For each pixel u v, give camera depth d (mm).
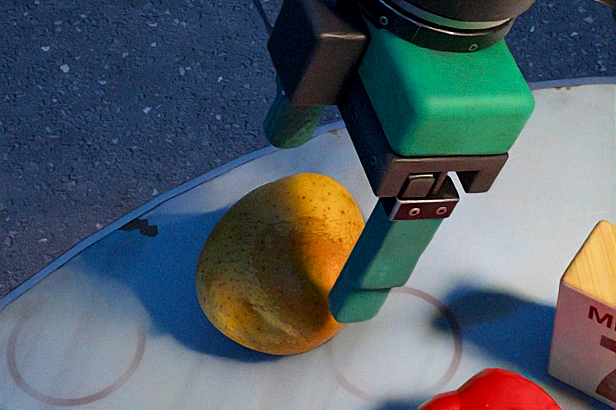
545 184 689
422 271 663
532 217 678
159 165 1641
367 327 647
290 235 604
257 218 614
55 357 646
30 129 1681
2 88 1720
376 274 541
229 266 609
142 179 1630
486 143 495
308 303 594
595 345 586
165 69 1726
